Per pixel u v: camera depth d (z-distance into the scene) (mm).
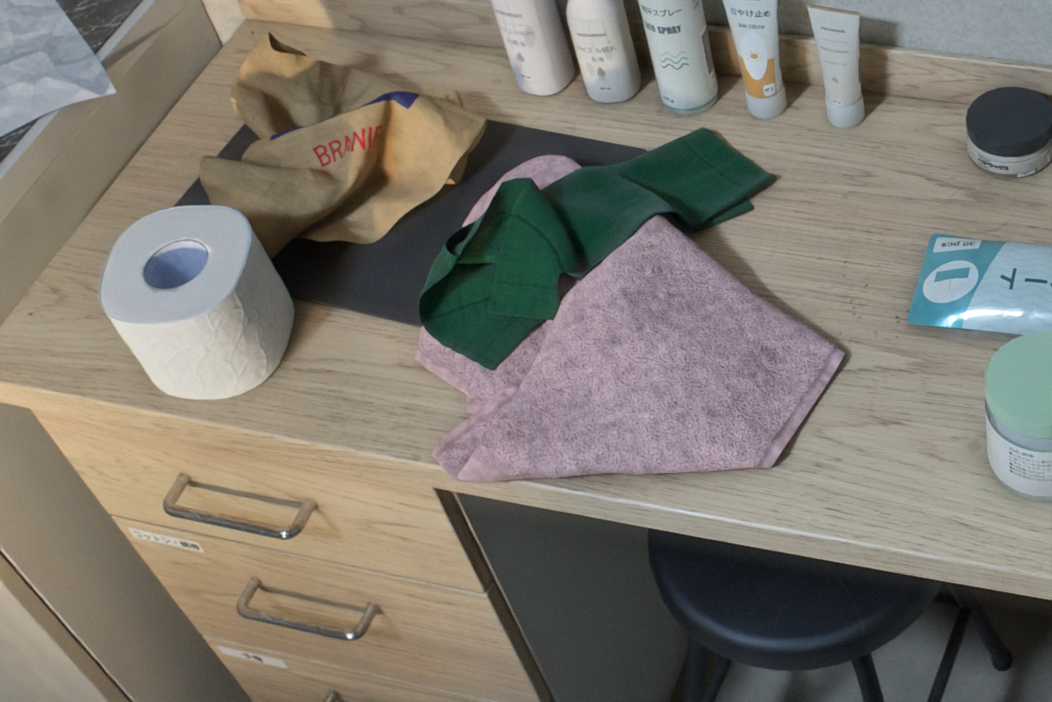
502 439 1092
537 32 1336
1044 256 1205
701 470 1107
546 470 1092
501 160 1330
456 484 1135
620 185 1268
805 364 1162
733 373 1137
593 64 1344
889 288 1226
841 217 1278
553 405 1118
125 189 1327
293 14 1460
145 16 1414
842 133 1345
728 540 1106
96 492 1352
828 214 1281
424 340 1183
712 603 1388
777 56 1322
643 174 1301
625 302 1158
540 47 1347
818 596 1390
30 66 1363
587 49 1333
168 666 1574
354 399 1167
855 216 1279
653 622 1724
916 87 1361
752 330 1166
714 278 1193
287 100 1335
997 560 1061
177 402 1169
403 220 1286
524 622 1397
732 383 1132
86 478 1337
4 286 1290
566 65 1385
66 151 1340
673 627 1791
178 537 1380
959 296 1190
